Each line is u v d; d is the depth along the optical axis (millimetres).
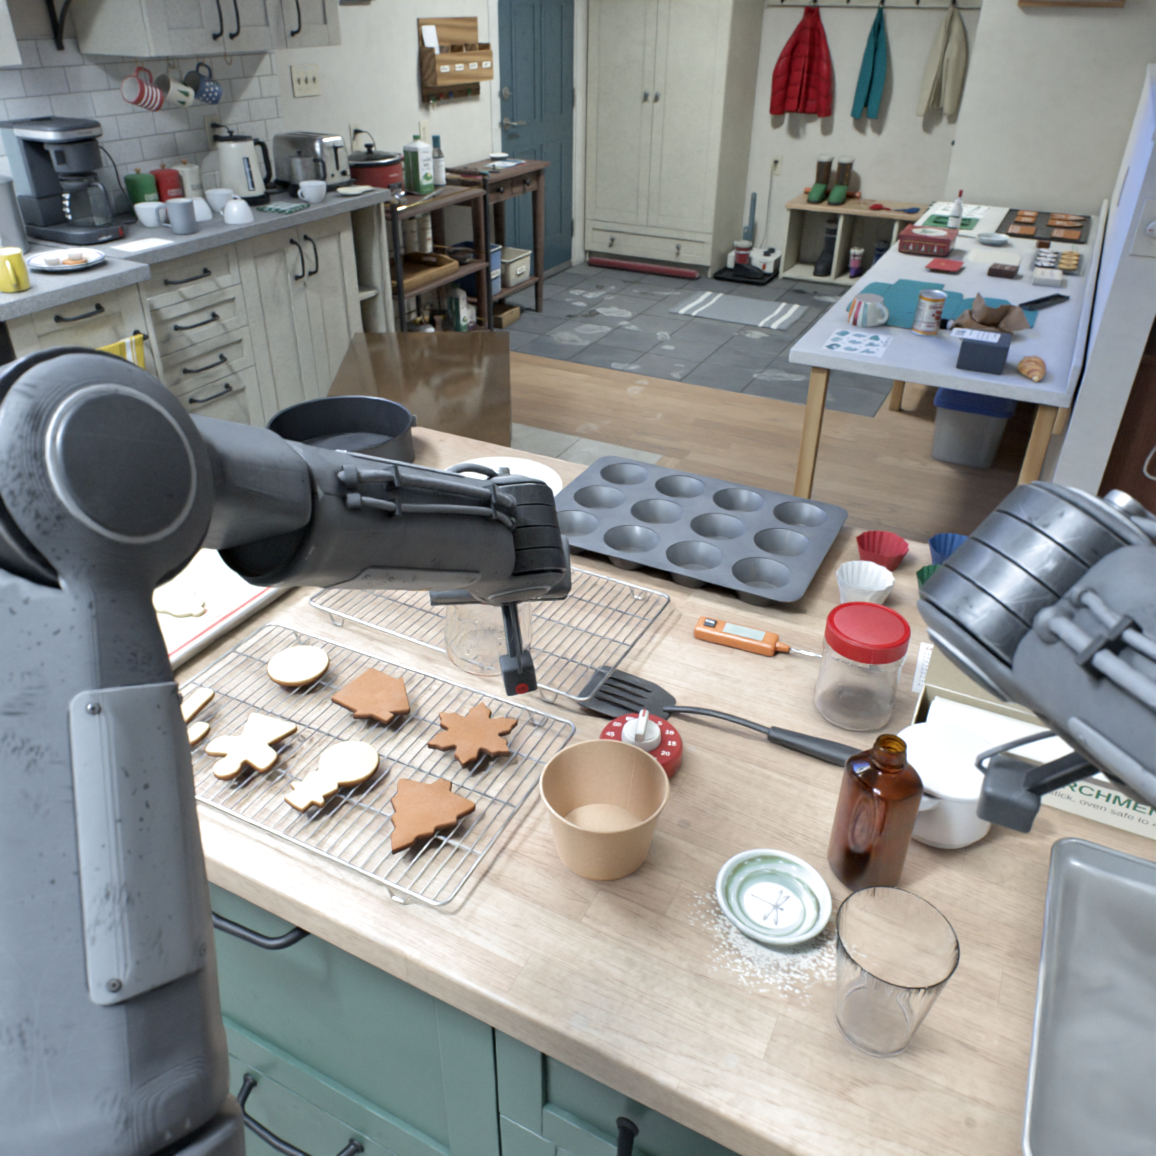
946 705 956
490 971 760
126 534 340
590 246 6392
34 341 2473
